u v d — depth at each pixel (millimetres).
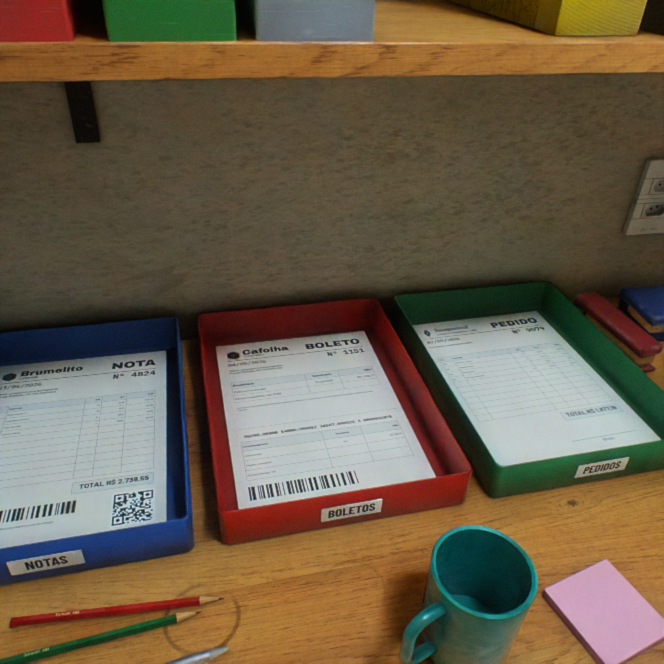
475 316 921
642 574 569
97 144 680
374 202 801
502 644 453
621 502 639
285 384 767
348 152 754
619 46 441
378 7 548
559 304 898
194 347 834
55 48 360
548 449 688
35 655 481
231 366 793
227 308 840
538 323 902
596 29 453
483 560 507
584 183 861
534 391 771
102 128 672
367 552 577
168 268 785
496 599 517
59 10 352
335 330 876
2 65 358
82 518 585
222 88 677
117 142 684
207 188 738
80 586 538
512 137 794
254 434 692
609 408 750
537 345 855
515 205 855
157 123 682
